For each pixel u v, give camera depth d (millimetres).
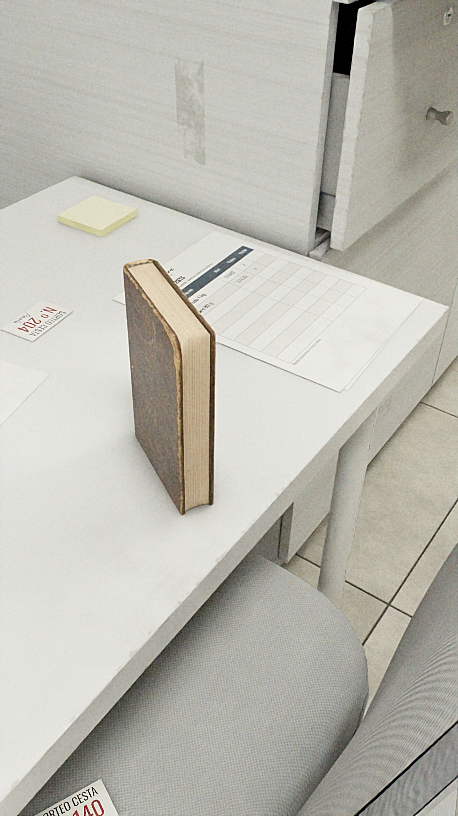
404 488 1709
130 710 766
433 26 930
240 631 833
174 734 746
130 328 633
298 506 1316
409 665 403
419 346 862
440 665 276
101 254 980
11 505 651
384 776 251
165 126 1025
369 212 992
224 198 1031
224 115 962
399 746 255
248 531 641
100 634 558
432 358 1693
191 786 707
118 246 997
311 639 825
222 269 957
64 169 1183
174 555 615
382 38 831
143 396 654
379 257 1168
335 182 958
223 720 756
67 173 1184
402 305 904
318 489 1373
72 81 1079
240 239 1016
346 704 776
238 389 778
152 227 1039
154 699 776
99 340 837
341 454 1029
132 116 1049
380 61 848
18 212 1063
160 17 941
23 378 782
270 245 1009
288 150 935
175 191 1075
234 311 885
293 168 944
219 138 985
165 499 661
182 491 628
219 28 902
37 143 1188
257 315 880
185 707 768
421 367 1644
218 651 816
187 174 1047
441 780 232
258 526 656
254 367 807
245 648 818
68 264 959
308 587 884
